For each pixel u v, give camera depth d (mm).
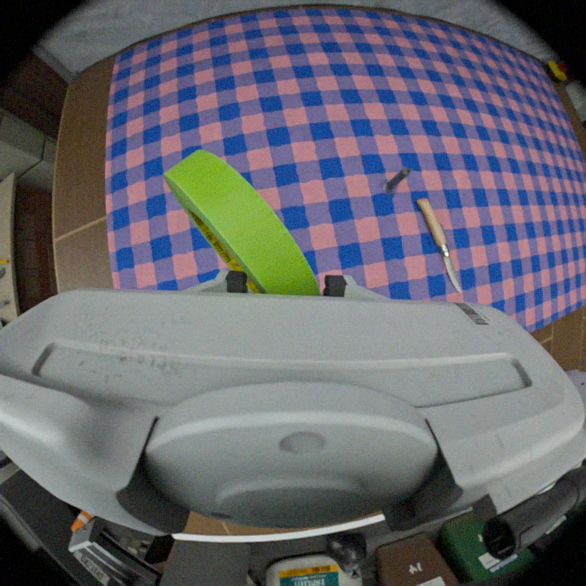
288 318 75
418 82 386
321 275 411
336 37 375
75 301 74
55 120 502
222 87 382
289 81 384
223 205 97
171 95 380
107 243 400
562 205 410
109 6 216
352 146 397
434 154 399
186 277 407
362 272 412
